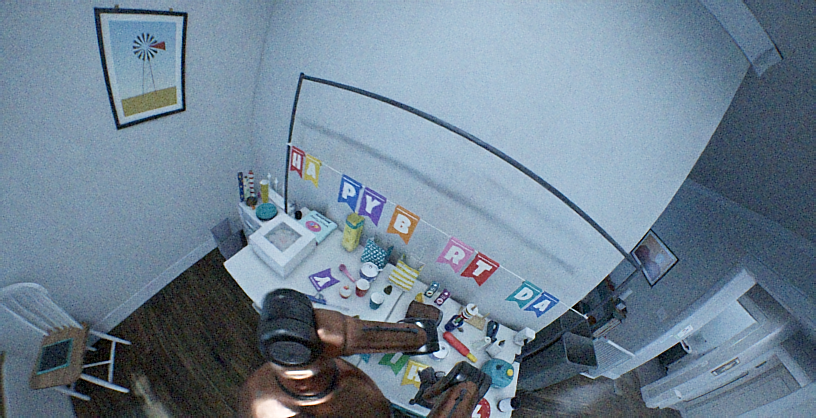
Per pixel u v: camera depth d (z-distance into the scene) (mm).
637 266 532
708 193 888
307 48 865
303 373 275
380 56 794
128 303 532
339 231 1396
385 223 1251
